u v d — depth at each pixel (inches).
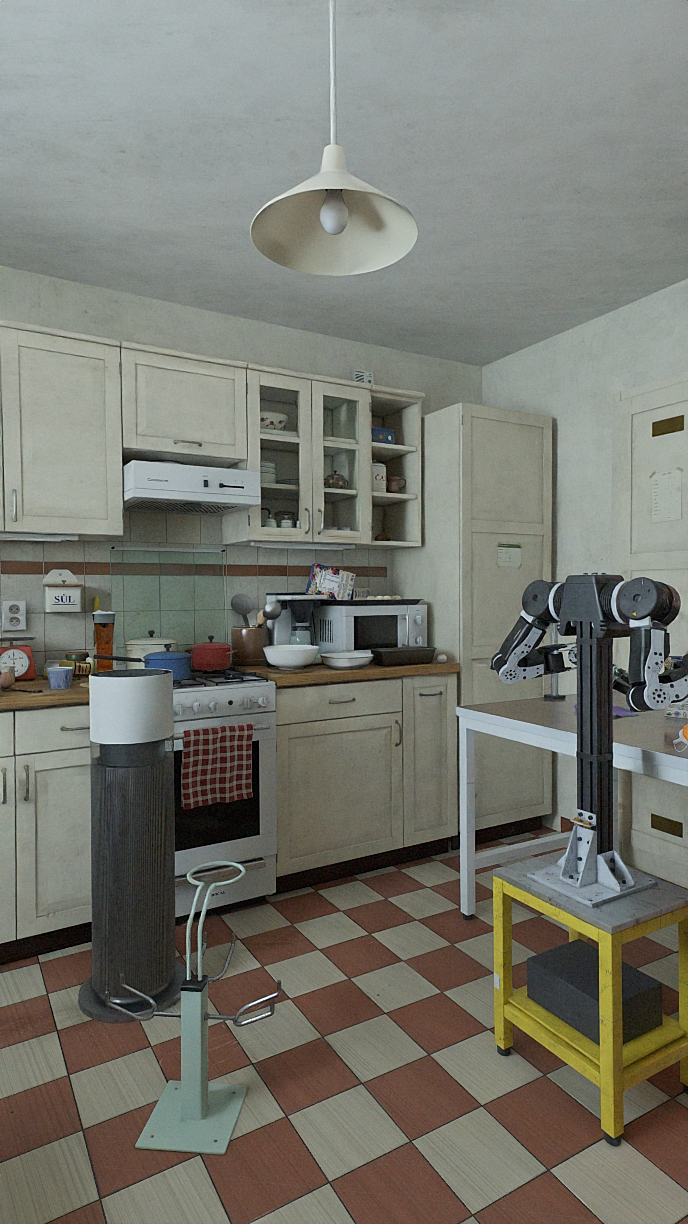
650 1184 56.67
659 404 112.17
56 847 90.28
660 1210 54.41
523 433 130.36
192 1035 62.63
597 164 82.17
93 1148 60.49
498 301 119.65
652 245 101.34
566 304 121.31
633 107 72.86
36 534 99.30
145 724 78.94
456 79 68.51
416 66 66.81
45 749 89.32
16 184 85.53
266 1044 73.50
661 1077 68.64
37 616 109.11
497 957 71.54
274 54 65.25
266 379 114.18
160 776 80.39
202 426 108.93
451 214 92.25
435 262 105.39
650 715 93.01
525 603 73.79
